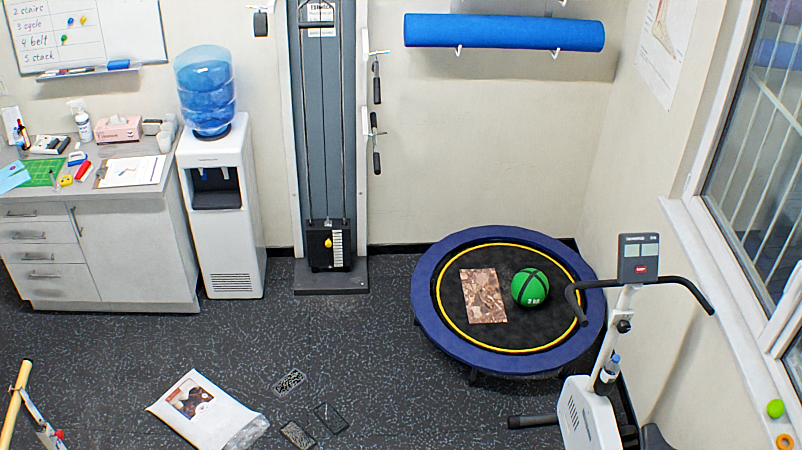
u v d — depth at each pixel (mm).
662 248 2640
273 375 3100
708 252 2340
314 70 2934
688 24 2293
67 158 2892
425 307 3185
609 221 3248
